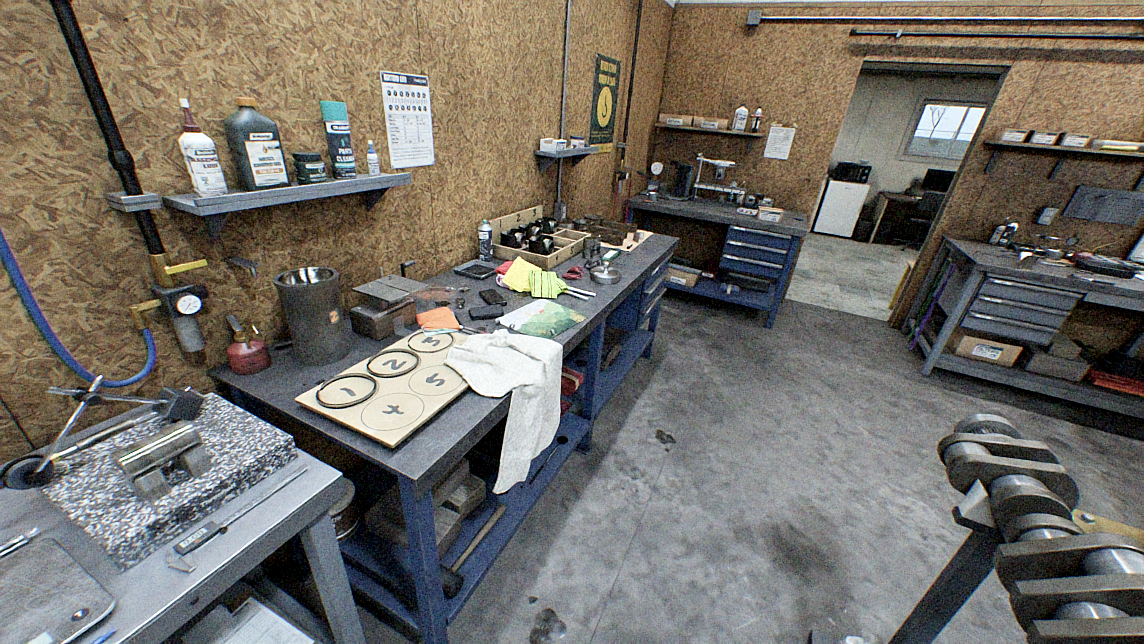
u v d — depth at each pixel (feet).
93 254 2.982
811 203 12.565
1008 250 10.201
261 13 3.491
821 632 4.999
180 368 3.629
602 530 5.982
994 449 3.618
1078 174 9.977
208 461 2.668
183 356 3.626
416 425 3.240
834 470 7.376
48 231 2.769
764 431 8.153
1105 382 9.240
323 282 3.708
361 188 4.183
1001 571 2.905
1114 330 10.728
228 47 3.356
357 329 4.528
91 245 2.962
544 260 6.589
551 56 7.371
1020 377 9.661
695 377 9.645
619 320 8.283
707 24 12.021
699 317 12.519
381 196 4.694
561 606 5.037
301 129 4.004
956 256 10.204
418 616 4.288
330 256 4.609
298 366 3.956
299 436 4.844
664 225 14.741
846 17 10.652
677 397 8.914
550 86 7.585
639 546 5.806
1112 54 9.092
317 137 4.156
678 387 9.242
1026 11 9.387
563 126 8.231
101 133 2.867
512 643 4.656
